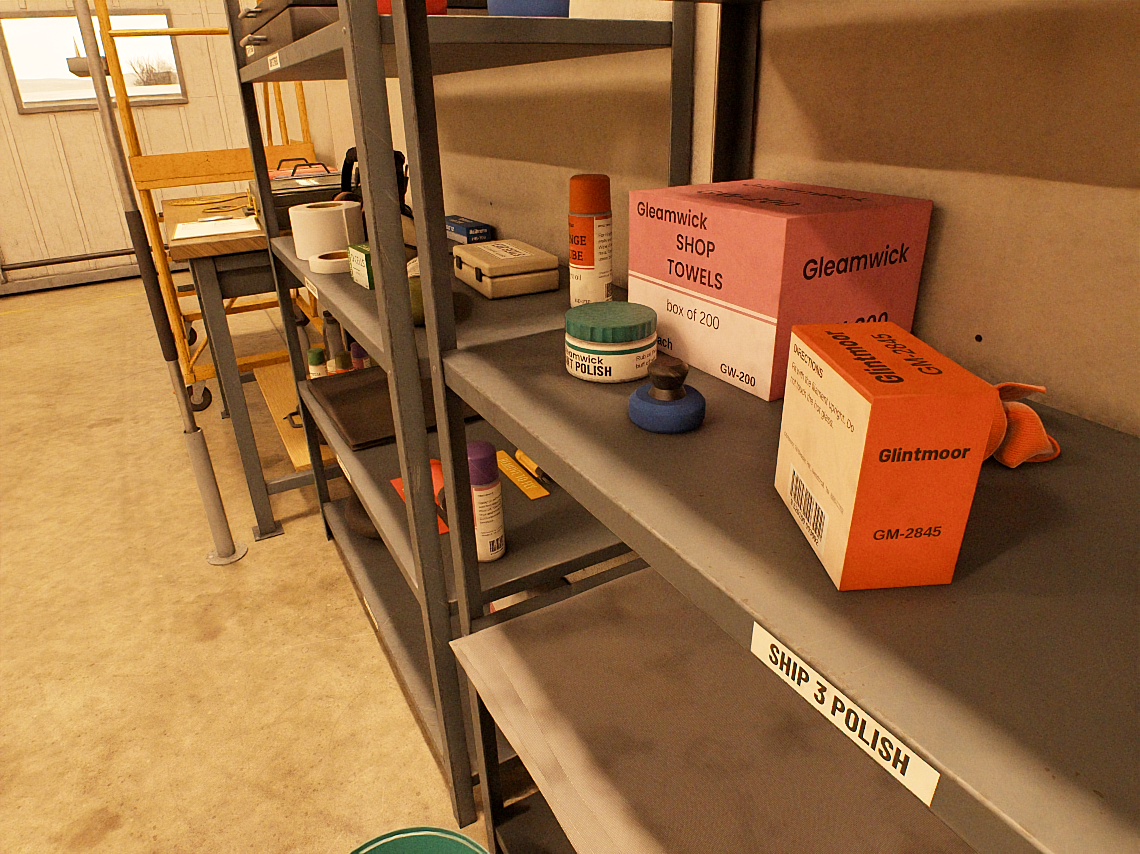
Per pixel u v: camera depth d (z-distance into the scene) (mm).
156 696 1605
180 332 2936
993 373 693
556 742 793
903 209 663
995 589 409
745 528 476
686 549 456
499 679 886
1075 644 365
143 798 1359
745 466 554
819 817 699
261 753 1458
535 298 1181
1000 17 605
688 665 900
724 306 690
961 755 306
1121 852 261
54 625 1834
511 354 809
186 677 1660
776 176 882
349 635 1786
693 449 583
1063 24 563
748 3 835
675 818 705
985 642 370
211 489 2004
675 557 458
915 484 383
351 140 2670
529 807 1183
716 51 923
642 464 562
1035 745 309
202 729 1517
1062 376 634
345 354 2580
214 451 2761
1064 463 543
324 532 2220
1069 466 538
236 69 1615
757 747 781
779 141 864
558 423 636
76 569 2063
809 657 366
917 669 355
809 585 419
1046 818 276
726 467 554
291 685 1633
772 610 400
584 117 1235
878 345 430
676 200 716
